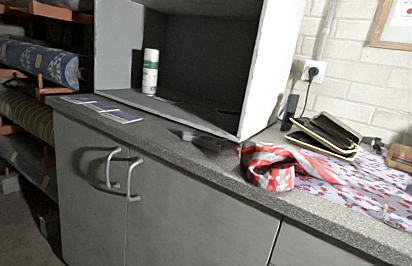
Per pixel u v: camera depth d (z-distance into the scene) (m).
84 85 1.125
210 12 0.950
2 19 1.938
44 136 1.212
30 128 1.292
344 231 0.367
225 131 0.677
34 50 1.190
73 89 1.095
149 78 0.973
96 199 0.808
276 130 0.864
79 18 1.090
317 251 0.418
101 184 0.770
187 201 0.570
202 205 0.546
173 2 0.866
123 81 1.061
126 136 0.618
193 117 0.770
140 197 0.669
